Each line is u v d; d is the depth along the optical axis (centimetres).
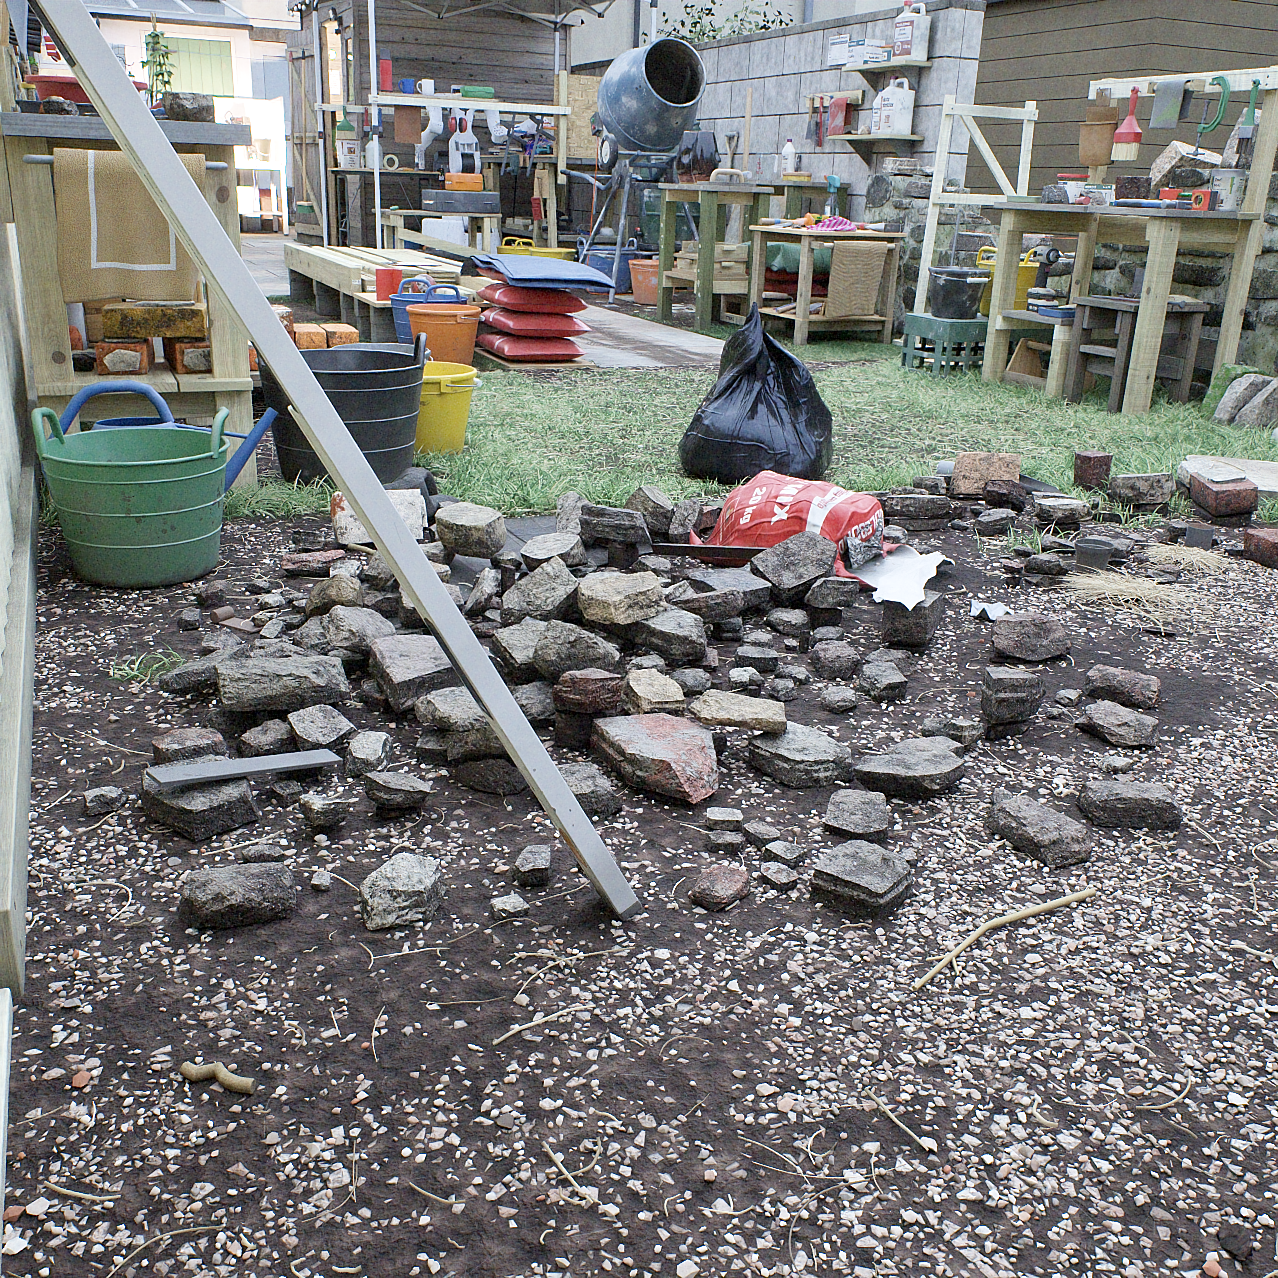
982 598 235.3
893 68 666.6
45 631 201.0
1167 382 477.4
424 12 1023.7
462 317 476.4
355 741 159.5
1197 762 169.5
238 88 1436.1
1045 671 200.2
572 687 162.2
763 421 313.4
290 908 126.2
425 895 126.8
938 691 190.6
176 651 194.9
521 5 1033.2
